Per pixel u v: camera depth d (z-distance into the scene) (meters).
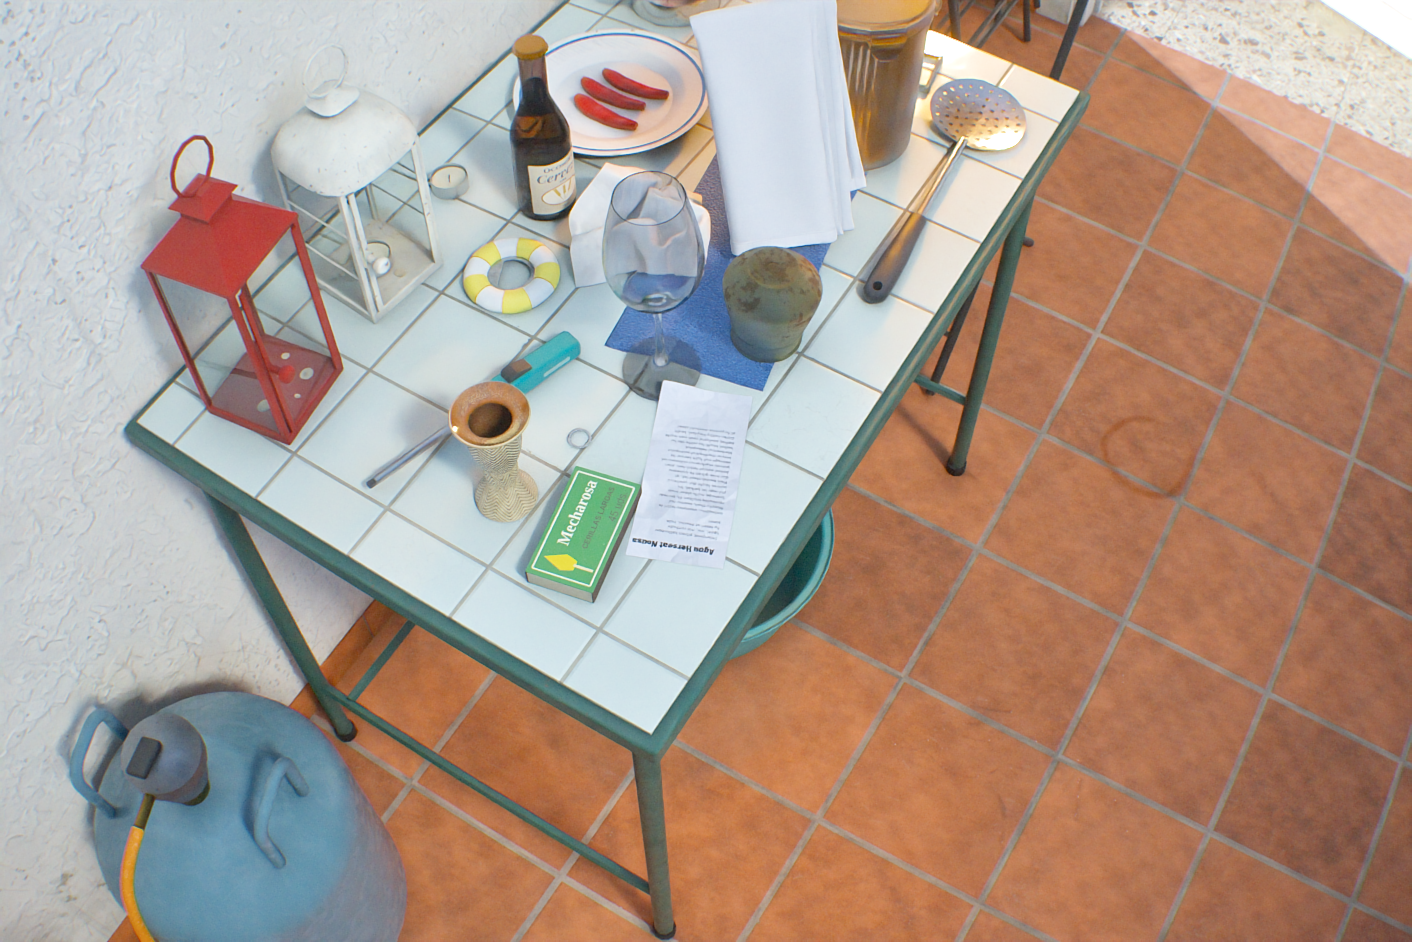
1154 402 2.137
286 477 1.164
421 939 1.657
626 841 1.738
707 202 1.345
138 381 1.223
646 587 1.107
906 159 1.386
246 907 1.258
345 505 1.149
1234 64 2.636
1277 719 1.825
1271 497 2.036
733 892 1.700
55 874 1.409
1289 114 2.553
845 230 1.309
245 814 1.268
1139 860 1.715
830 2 1.185
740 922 1.677
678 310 1.267
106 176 1.064
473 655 1.092
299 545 1.139
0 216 0.973
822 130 1.245
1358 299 2.274
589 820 1.754
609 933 1.668
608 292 1.281
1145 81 2.589
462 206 1.345
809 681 1.868
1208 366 2.180
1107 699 1.849
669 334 1.250
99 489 1.235
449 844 1.731
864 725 1.831
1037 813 1.757
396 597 1.106
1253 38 2.692
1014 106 1.424
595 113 1.405
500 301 1.257
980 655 1.889
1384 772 1.772
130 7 0.995
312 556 1.140
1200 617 1.920
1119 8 2.726
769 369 1.228
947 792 1.776
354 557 1.120
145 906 1.259
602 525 1.118
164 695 1.483
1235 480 2.054
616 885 1.704
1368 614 1.918
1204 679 1.864
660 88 1.437
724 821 1.755
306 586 1.677
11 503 1.126
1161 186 2.417
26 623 1.209
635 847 1.734
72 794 1.386
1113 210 2.378
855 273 1.296
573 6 1.530
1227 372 2.174
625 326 1.256
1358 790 1.759
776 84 1.209
